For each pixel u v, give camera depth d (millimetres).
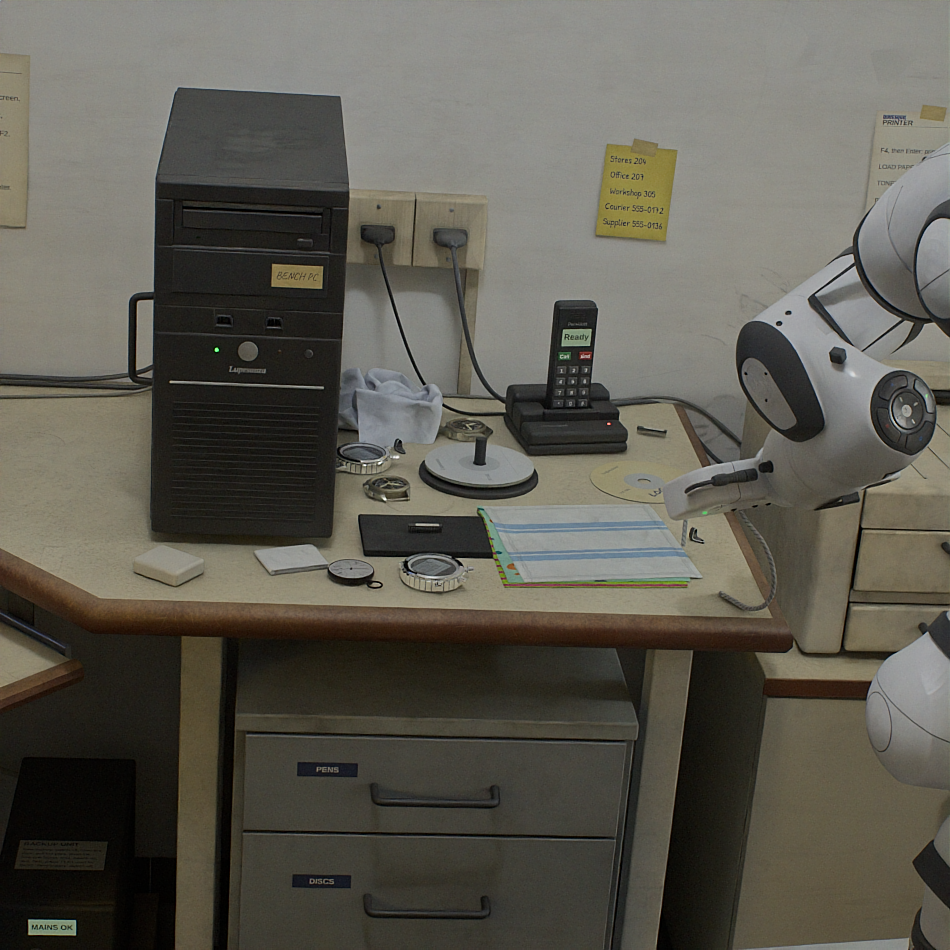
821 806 2347
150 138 2458
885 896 2400
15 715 2730
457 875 2168
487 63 2457
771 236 2565
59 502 2196
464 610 2029
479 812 2142
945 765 1489
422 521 2199
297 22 2421
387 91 2460
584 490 2329
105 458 2314
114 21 2404
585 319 2408
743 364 1832
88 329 2540
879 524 2268
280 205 1996
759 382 1823
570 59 2463
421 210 2486
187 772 2144
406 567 2073
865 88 2504
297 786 2113
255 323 2037
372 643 2238
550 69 2465
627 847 2245
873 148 2532
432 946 2199
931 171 1547
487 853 2161
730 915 2418
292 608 2008
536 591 2081
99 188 2476
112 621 1987
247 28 2419
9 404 2442
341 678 2161
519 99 2476
